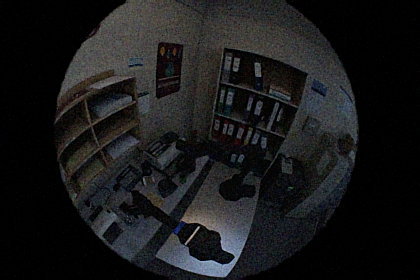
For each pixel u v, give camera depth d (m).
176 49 1.070
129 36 0.543
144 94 0.958
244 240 0.546
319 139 1.223
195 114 1.967
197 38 1.287
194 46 1.317
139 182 0.839
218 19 1.101
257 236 1.136
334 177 0.716
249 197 0.853
